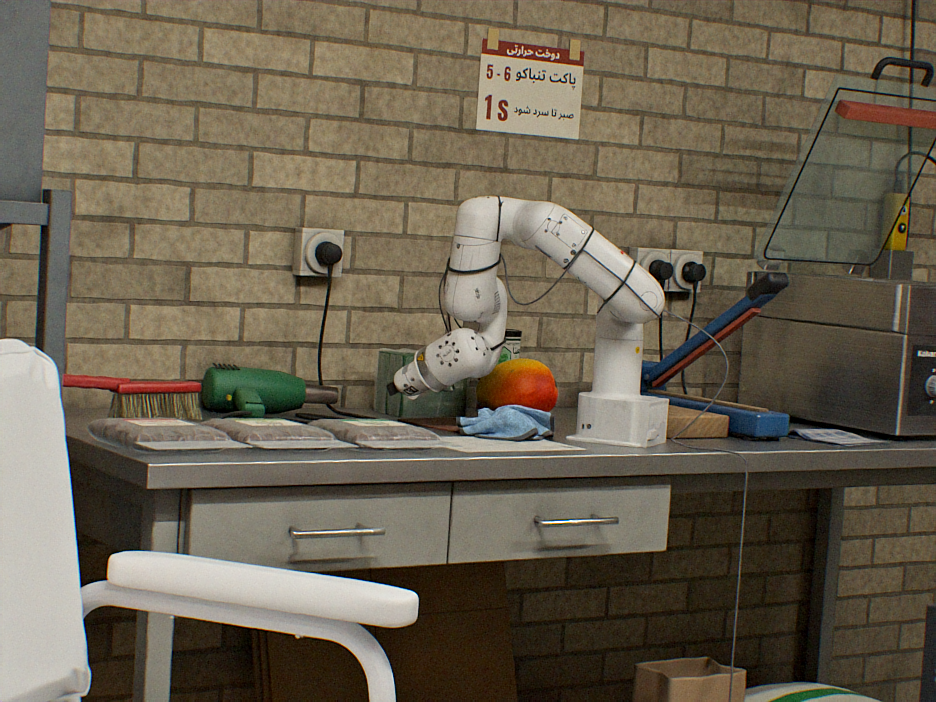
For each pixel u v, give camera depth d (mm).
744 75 3852
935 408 3456
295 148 3287
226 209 3224
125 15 3088
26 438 2268
